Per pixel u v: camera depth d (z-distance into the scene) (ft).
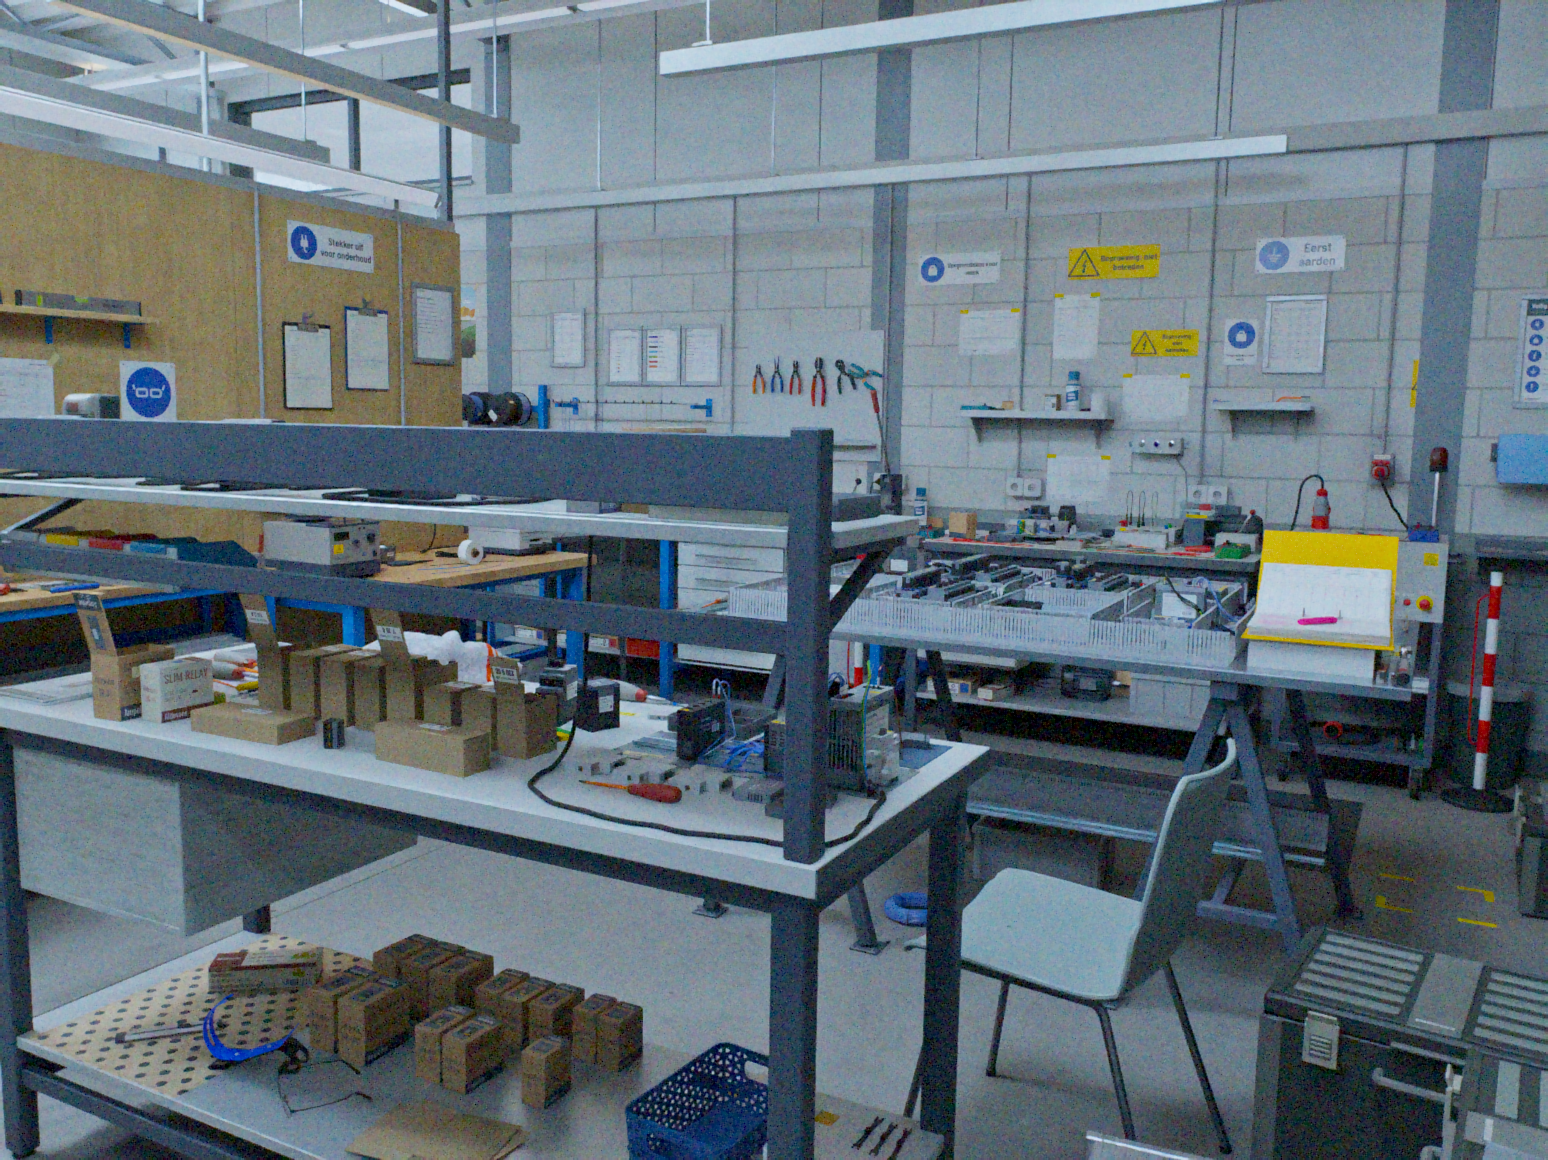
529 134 23.767
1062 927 8.008
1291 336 17.939
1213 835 7.473
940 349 20.406
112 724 6.923
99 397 7.717
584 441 5.253
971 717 20.063
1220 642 10.500
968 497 20.430
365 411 16.477
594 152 23.129
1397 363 17.361
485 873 12.897
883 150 20.507
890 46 11.889
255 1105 7.035
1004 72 19.488
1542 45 16.232
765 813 5.527
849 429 21.228
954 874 6.670
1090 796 11.735
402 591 5.894
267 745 6.545
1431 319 17.100
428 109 14.950
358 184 15.966
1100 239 19.059
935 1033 6.813
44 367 12.667
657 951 11.089
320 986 7.673
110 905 7.296
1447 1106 6.210
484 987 7.842
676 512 5.224
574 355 23.762
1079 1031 9.763
